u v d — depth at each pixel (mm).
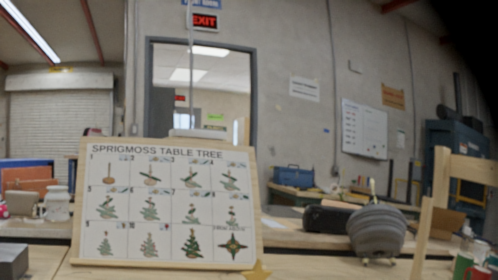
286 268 875
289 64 2994
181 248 861
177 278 799
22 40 6285
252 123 3215
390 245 828
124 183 902
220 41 2997
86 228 880
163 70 6501
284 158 3251
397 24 2650
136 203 889
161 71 6608
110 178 906
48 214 1141
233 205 880
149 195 893
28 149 8920
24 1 4264
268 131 3196
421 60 2728
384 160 3128
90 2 4415
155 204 887
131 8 2964
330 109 3072
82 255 866
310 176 2999
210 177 898
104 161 917
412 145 3050
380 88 2930
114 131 8759
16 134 8834
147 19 2987
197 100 8427
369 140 3097
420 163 3015
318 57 2935
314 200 2665
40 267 848
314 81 3010
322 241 1009
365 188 3126
